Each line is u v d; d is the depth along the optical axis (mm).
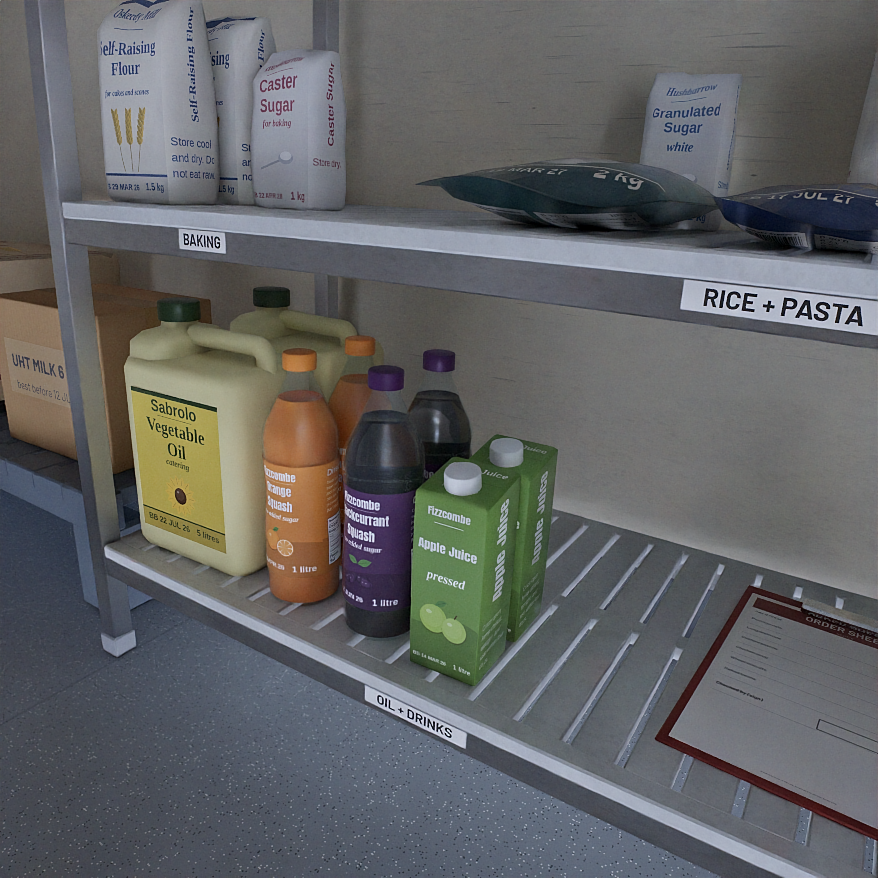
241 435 751
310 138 684
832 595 838
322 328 899
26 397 1067
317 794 734
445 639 651
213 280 1350
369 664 679
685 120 712
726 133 701
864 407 823
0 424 1178
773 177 810
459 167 1017
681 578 862
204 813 703
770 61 780
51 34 686
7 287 1192
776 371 864
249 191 781
